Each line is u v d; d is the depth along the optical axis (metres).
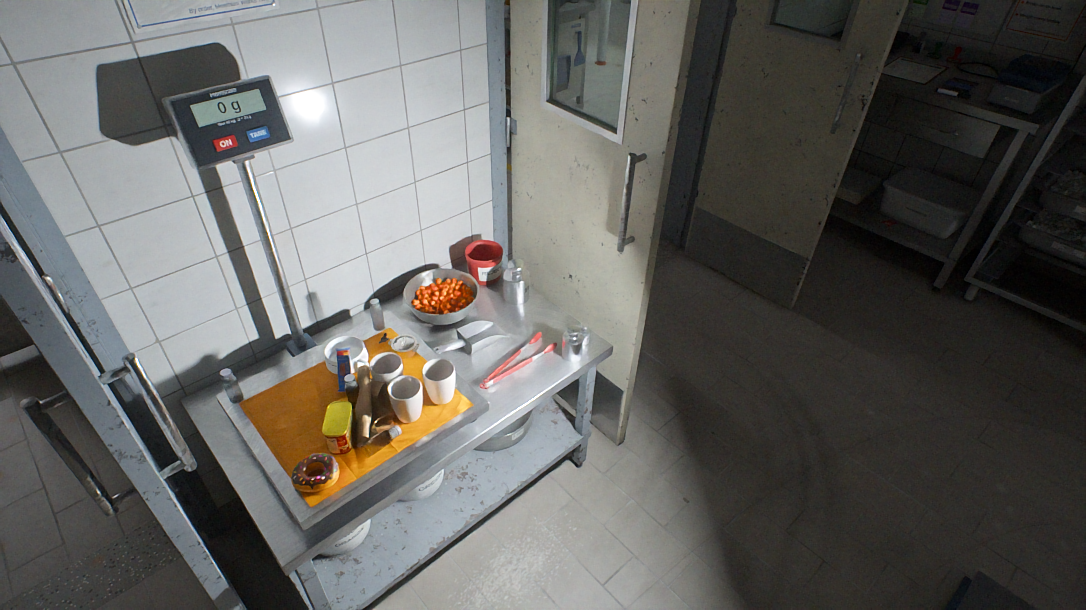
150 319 1.561
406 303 1.918
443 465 1.590
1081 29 2.757
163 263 1.514
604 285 2.012
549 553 2.045
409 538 1.863
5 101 1.171
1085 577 2.018
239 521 2.111
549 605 1.917
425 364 1.577
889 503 2.209
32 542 2.052
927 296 3.107
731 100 2.744
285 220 1.675
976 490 2.257
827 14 3.135
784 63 2.502
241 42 1.389
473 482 2.013
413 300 1.984
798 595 1.954
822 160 2.559
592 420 2.428
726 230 3.067
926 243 3.107
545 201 2.066
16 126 1.200
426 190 1.951
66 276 1.382
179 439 1.158
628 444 2.385
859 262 3.319
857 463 2.336
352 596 1.729
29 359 2.682
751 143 2.762
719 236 3.115
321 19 1.481
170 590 1.937
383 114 1.717
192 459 1.202
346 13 1.513
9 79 1.160
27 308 0.830
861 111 2.366
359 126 1.685
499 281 2.138
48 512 2.134
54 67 1.194
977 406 2.561
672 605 1.923
